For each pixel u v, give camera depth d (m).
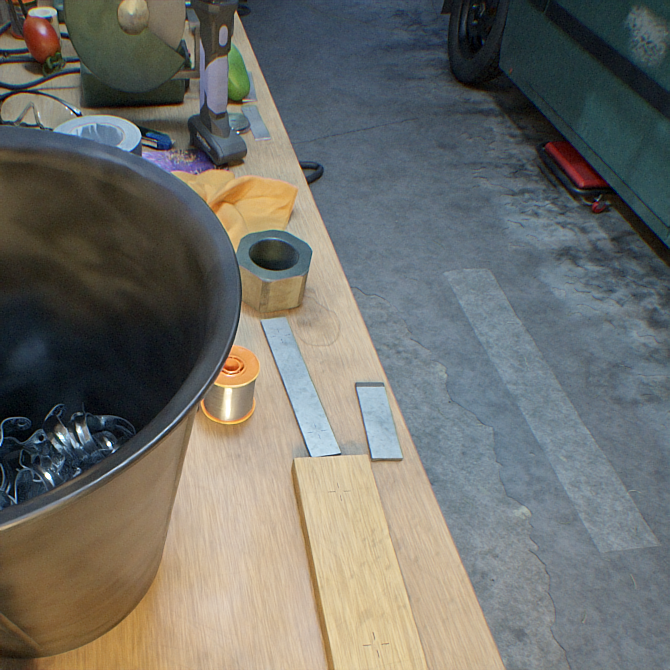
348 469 0.527
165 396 0.420
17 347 0.470
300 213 0.784
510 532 1.558
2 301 0.439
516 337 1.984
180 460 0.322
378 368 0.624
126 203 0.355
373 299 2.084
